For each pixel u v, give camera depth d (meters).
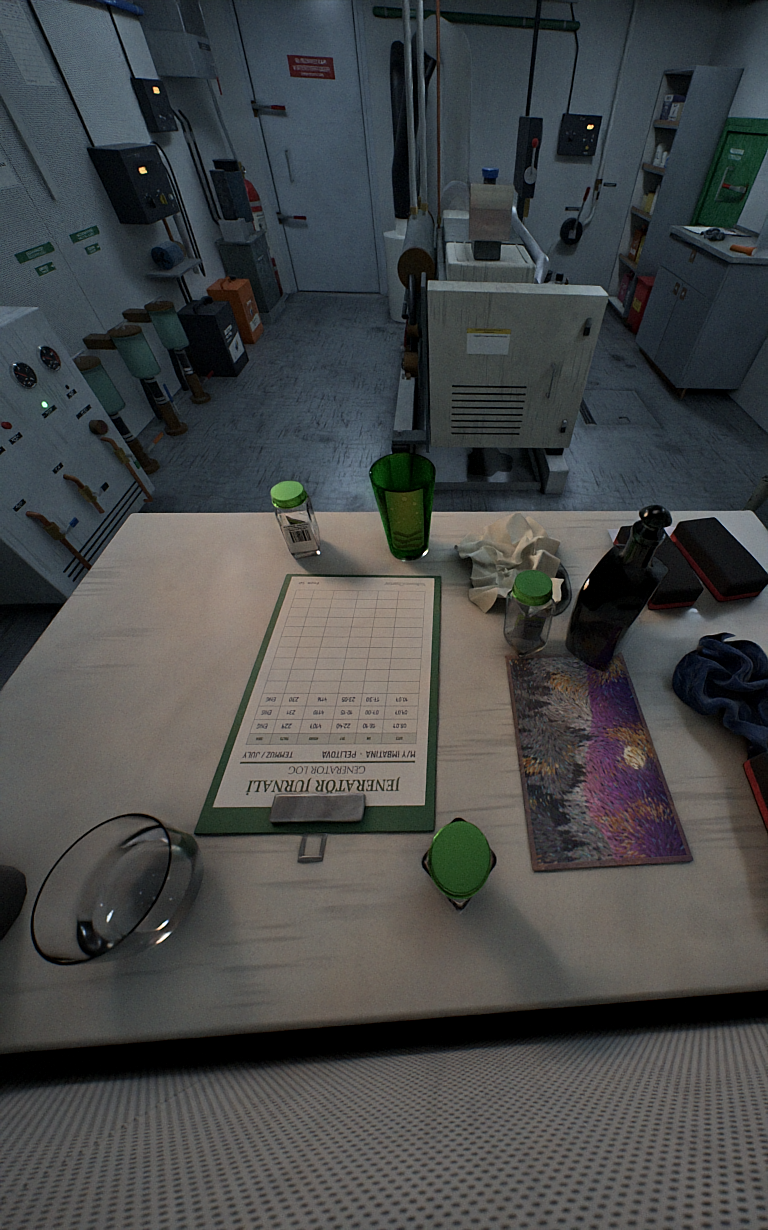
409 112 1.806
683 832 0.410
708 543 0.636
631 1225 0.126
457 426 1.770
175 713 0.471
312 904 0.364
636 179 3.689
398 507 0.545
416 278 1.707
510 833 0.406
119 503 1.729
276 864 0.382
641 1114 0.198
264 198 3.678
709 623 0.585
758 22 2.731
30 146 1.757
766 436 2.666
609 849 0.398
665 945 0.356
